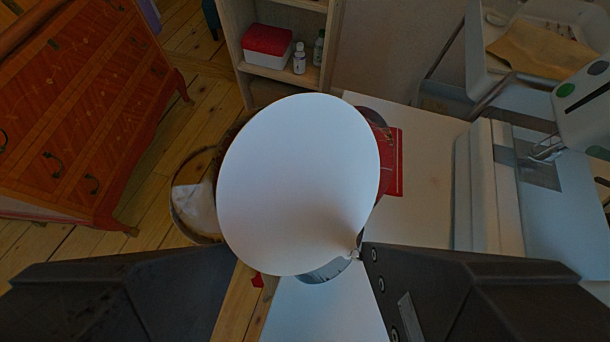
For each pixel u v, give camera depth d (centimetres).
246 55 100.4
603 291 18.2
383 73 114.5
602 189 41.4
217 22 163.7
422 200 39.0
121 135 93.0
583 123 24.3
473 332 5.1
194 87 153.2
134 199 115.4
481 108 46.7
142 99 102.3
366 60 111.5
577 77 26.6
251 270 102.2
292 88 113.7
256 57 99.8
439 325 6.2
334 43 92.6
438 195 39.6
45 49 64.0
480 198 31.8
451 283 5.7
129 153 97.4
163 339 6.4
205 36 179.2
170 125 137.8
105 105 84.4
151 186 119.0
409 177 41.0
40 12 61.1
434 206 38.6
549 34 50.8
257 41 95.1
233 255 13.0
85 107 77.0
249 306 95.7
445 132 46.2
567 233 29.2
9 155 58.7
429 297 6.7
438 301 6.3
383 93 124.8
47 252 102.4
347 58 113.7
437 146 44.5
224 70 161.2
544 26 62.2
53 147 68.7
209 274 9.6
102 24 79.9
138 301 5.4
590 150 23.0
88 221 82.6
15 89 58.5
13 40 56.3
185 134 135.1
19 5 58.0
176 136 134.2
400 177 40.6
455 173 40.2
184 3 199.6
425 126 46.7
